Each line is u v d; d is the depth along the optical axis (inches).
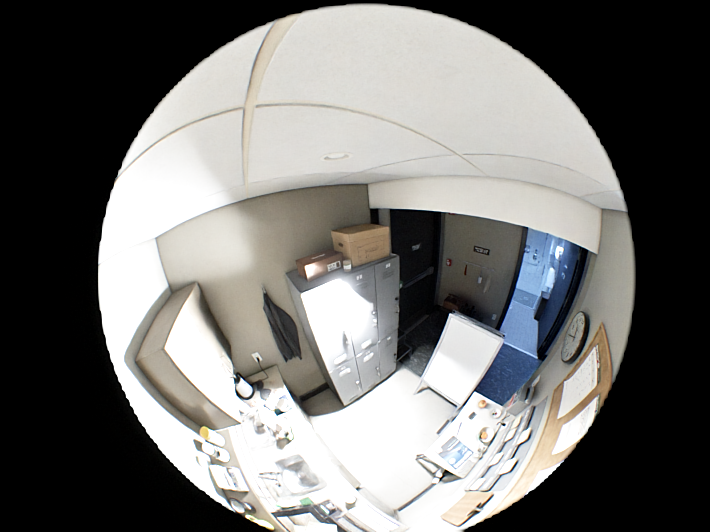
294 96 4.70
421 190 44.82
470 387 51.46
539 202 20.21
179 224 24.62
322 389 78.62
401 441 50.54
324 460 25.41
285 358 59.00
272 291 50.79
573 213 13.20
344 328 51.13
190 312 23.07
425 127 10.15
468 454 23.24
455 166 24.59
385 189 55.60
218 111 2.97
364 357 63.47
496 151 11.75
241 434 25.89
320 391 78.12
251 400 40.24
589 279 12.38
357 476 34.80
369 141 14.32
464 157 18.15
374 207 63.34
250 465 15.98
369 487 29.06
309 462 24.02
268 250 46.47
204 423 13.31
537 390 20.61
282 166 18.31
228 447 12.01
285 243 49.44
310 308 42.11
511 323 104.22
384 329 65.83
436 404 65.65
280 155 13.82
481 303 101.88
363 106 7.10
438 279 124.34
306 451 27.34
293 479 19.14
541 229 21.91
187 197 12.12
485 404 36.36
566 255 56.54
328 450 40.49
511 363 72.78
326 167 24.94
